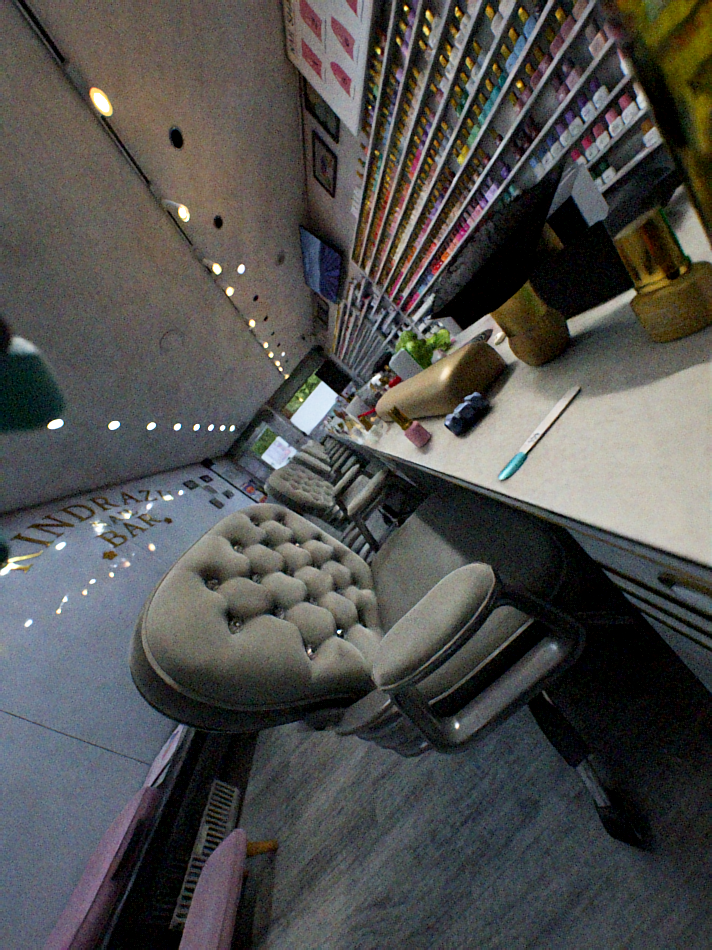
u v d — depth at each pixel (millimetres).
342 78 1025
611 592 555
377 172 1297
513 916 374
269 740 1158
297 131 1417
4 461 1324
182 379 2243
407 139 1071
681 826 322
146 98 838
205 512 3212
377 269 1962
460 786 535
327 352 5219
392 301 2185
